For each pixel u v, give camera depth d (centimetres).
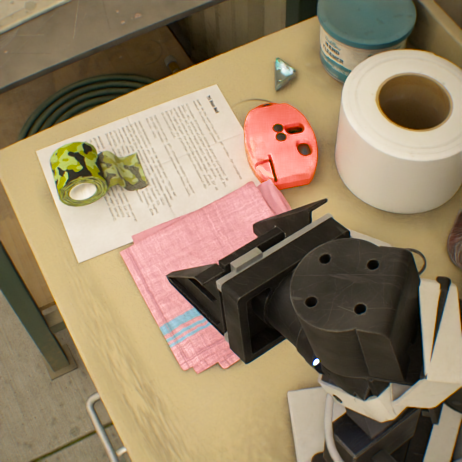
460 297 83.1
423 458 59.2
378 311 42.2
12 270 132.2
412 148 80.0
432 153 79.7
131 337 82.1
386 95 87.0
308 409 76.6
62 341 174.9
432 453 58.7
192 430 76.9
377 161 82.0
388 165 81.5
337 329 42.3
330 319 42.8
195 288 59.5
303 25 103.6
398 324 42.8
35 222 89.5
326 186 90.7
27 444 163.1
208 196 90.4
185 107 97.0
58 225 89.2
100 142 94.8
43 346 158.7
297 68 99.8
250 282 52.8
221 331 59.3
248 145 90.2
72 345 174.4
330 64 96.7
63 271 86.3
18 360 172.8
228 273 53.6
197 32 202.9
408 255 43.8
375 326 41.7
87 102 178.8
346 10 92.7
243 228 87.2
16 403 167.8
